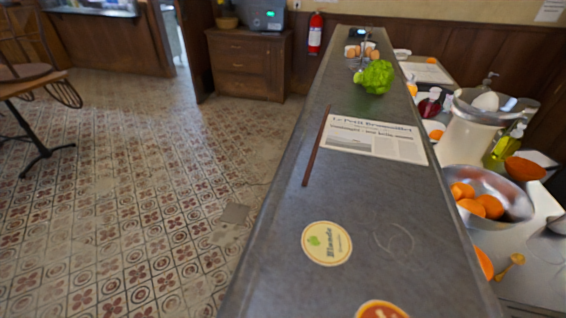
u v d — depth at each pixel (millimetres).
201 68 3225
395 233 479
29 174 2182
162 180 2161
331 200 543
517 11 2591
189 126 2888
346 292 389
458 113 815
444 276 414
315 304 375
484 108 797
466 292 394
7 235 1697
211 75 3514
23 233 1712
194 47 2998
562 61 2723
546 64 2805
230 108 3273
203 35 3158
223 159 2414
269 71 3138
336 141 716
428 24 2816
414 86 1337
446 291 394
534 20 2601
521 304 550
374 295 387
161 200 1980
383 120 835
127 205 1931
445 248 455
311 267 420
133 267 1540
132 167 2289
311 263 426
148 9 3484
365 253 444
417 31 2901
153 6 3446
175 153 2472
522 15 2600
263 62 3085
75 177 2165
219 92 3555
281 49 2939
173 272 1522
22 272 1500
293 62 3458
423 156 669
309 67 3449
